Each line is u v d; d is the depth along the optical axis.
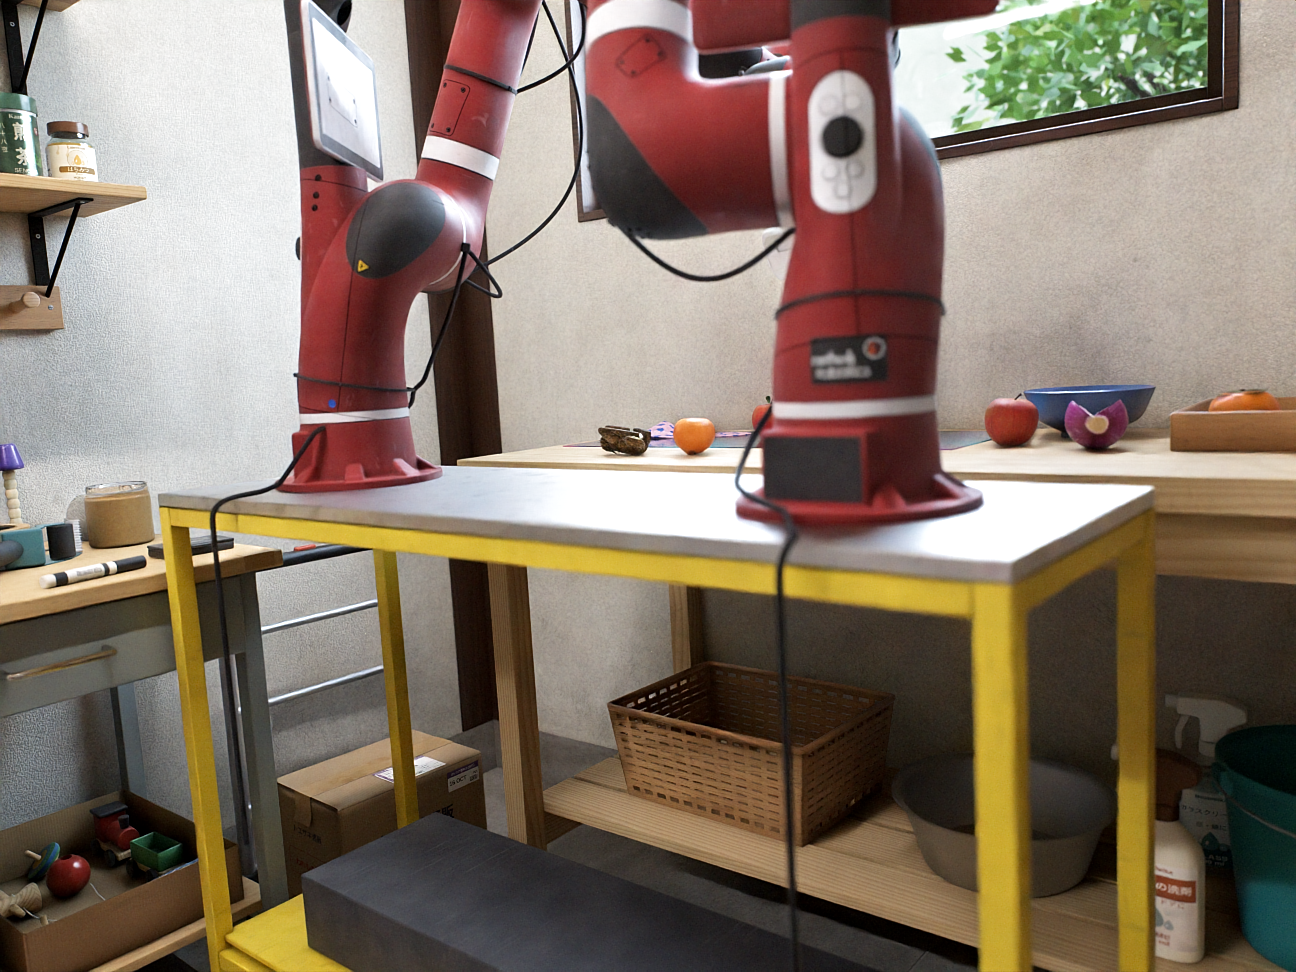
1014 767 0.652
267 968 1.346
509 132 2.232
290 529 1.148
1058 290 1.567
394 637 1.601
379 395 1.281
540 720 2.403
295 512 1.135
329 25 1.227
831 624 1.886
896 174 0.826
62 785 1.740
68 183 1.510
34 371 1.689
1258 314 1.408
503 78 1.440
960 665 1.740
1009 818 0.658
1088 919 1.291
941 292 0.855
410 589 2.299
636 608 2.175
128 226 1.800
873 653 1.840
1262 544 0.988
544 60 2.145
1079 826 1.462
